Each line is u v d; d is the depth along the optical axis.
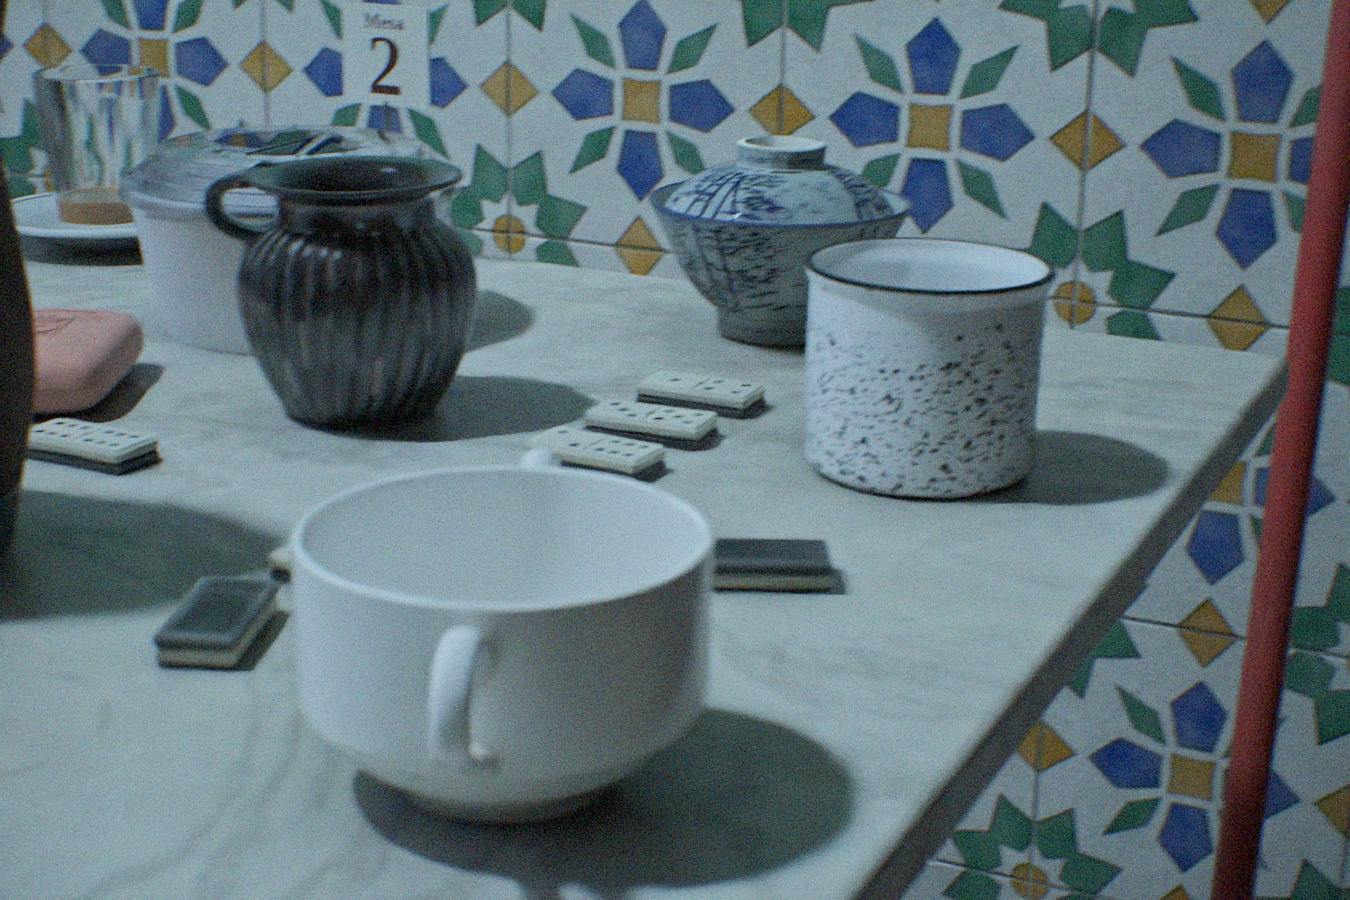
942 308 0.744
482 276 1.094
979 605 0.673
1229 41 1.246
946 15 1.314
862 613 0.664
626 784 0.549
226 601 0.635
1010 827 1.442
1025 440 0.779
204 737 0.570
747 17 1.370
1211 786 1.372
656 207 0.959
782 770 0.558
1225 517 1.322
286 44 1.526
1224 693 1.352
